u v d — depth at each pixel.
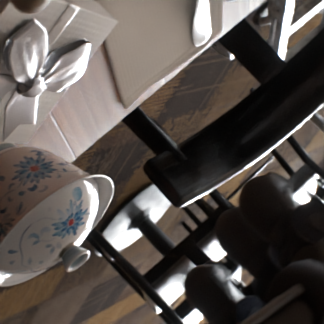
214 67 2.652
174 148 0.888
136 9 0.460
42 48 0.341
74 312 3.668
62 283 3.199
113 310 4.210
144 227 3.166
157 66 0.540
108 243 2.445
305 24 3.009
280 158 3.408
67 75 0.372
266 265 0.187
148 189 3.034
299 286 0.126
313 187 3.141
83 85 0.491
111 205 2.928
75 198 0.432
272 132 0.953
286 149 4.354
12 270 0.442
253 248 0.189
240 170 0.918
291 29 2.121
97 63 0.483
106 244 2.441
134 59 0.507
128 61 0.503
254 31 0.996
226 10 0.564
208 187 0.876
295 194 2.954
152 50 0.515
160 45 0.518
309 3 2.134
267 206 0.173
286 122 0.961
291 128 0.959
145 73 0.536
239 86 2.984
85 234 0.456
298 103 0.971
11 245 0.421
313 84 0.978
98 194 0.462
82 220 0.442
